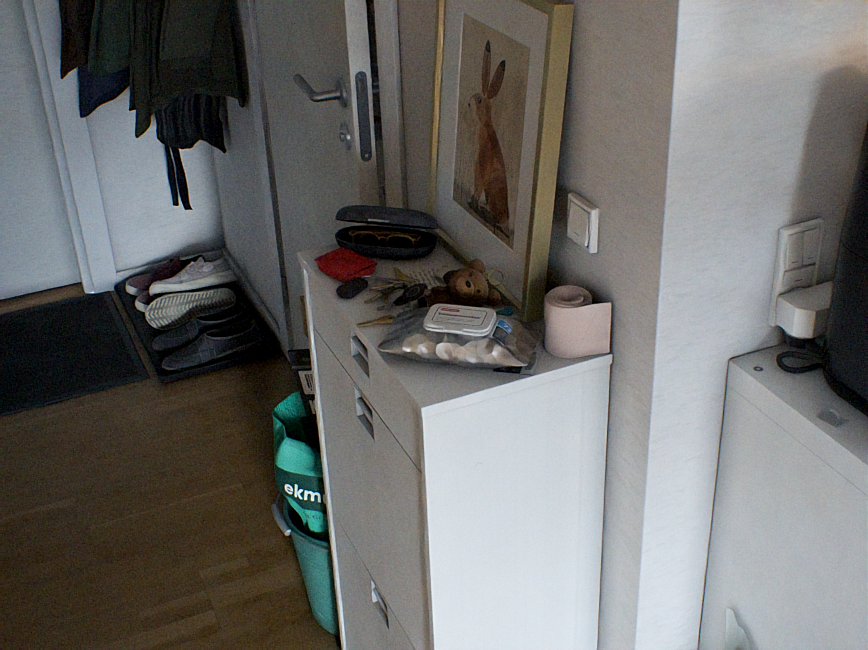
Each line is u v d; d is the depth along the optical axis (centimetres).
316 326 188.1
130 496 282.4
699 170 134.7
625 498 162.0
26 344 346.9
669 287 141.0
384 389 161.4
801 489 142.9
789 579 149.9
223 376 328.0
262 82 290.8
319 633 240.3
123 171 360.9
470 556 161.9
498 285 166.6
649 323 144.7
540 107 149.1
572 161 153.0
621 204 144.1
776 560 151.6
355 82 209.8
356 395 176.4
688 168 133.8
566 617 176.4
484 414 151.1
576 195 153.3
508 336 152.7
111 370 332.1
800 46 132.5
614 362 155.5
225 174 359.2
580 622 178.3
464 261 177.8
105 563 261.7
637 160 138.2
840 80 137.4
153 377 329.0
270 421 307.8
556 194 159.4
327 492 207.5
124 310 363.9
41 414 315.0
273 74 276.0
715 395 153.1
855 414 139.0
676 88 128.0
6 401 320.2
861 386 135.0
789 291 148.7
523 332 155.2
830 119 139.5
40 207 363.0
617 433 159.6
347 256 178.9
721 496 160.3
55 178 360.8
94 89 331.9
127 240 371.7
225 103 335.6
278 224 310.8
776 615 154.7
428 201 187.0
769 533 151.7
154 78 299.7
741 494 155.6
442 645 167.8
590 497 166.6
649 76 131.6
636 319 147.4
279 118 280.1
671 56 126.8
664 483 156.8
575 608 176.3
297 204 280.7
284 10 250.0
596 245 152.0
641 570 163.1
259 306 352.4
